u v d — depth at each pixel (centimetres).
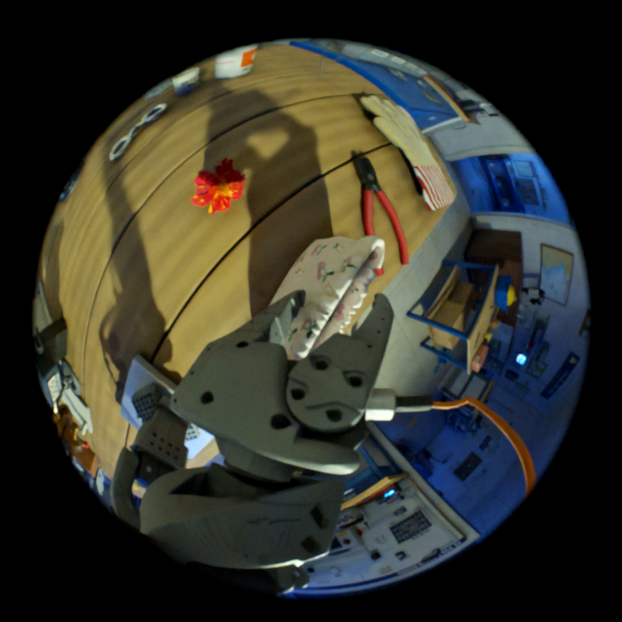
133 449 5.6
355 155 16.2
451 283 132.9
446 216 135.5
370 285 22.4
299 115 11.8
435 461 321.0
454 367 221.1
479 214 137.7
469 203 149.9
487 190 175.0
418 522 45.6
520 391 202.5
